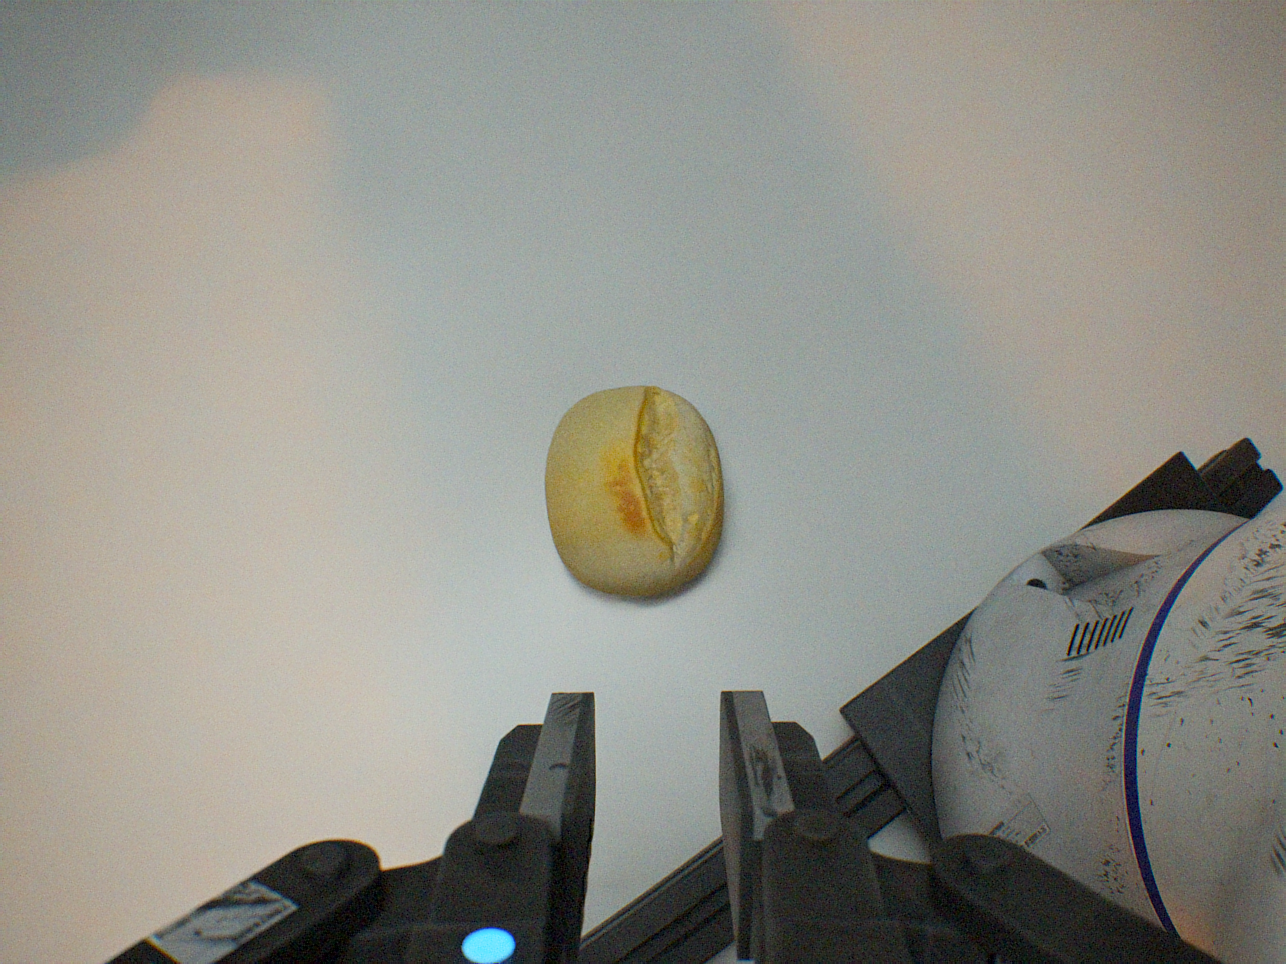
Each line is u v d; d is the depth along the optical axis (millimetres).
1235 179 474
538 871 95
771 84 469
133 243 421
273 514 388
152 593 374
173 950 77
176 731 358
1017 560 402
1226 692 197
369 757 362
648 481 347
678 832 361
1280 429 431
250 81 452
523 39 468
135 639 368
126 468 389
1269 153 483
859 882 94
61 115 442
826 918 88
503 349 417
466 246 431
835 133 462
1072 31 496
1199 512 330
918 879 102
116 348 405
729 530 398
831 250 442
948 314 436
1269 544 213
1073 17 500
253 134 442
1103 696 258
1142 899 232
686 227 441
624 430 346
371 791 358
